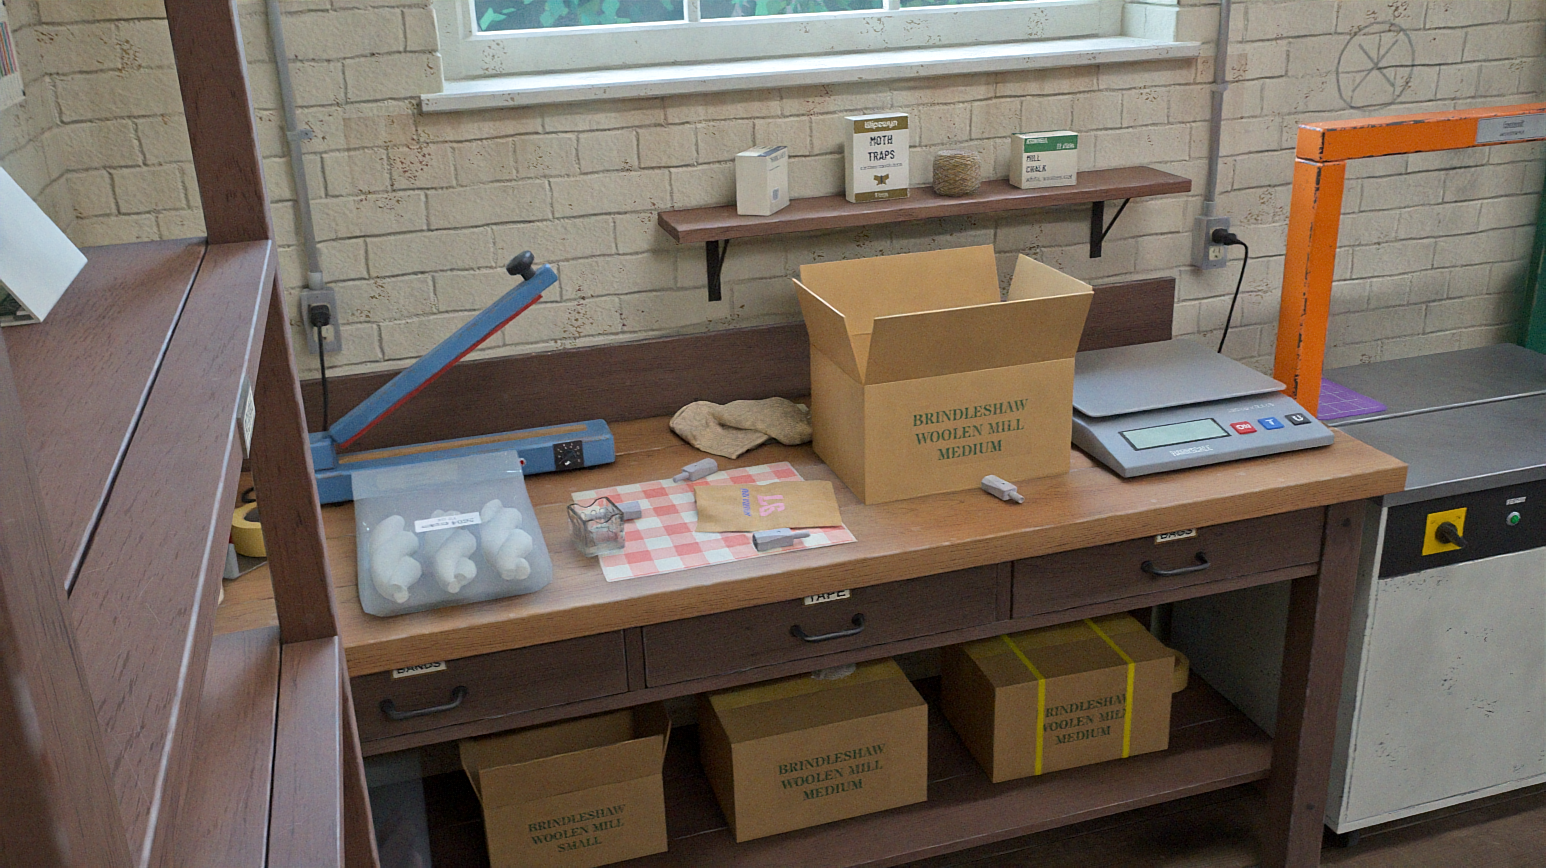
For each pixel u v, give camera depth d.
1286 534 2.235
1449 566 2.403
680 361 2.519
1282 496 2.146
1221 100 2.669
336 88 2.209
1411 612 2.413
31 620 0.263
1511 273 3.062
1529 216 3.023
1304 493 2.158
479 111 2.286
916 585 2.052
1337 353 2.992
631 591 1.879
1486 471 2.361
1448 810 2.746
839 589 1.960
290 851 0.868
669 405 2.541
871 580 1.971
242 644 1.126
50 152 2.047
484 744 2.412
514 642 1.835
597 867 2.308
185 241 1.019
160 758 0.373
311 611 1.121
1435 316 3.038
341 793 0.942
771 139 2.452
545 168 2.350
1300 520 2.234
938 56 2.534
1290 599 2.371
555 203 2.375
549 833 2.258
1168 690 2.524
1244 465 2.222
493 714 1.913
